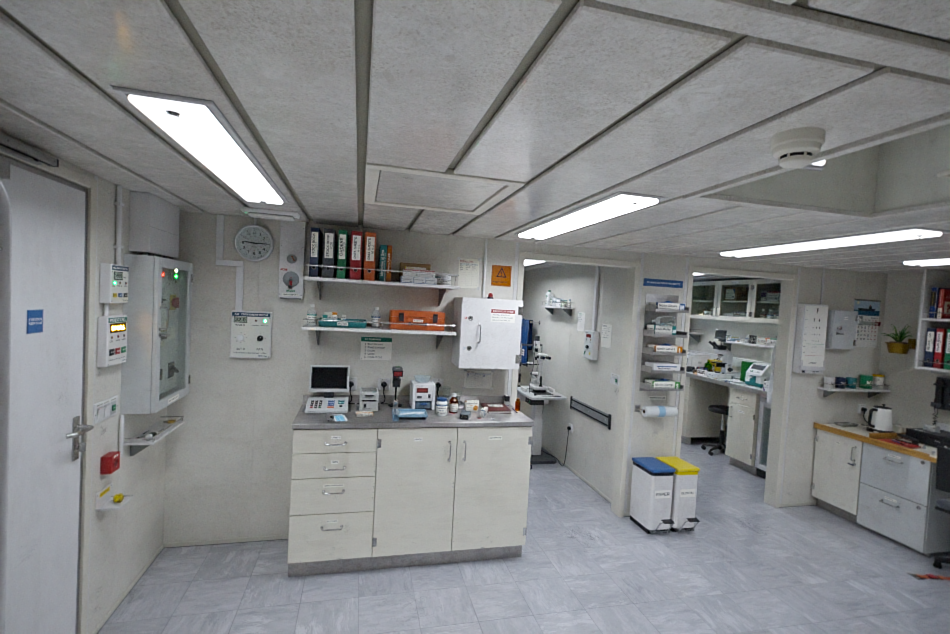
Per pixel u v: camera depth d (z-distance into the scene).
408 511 2.833
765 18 0.727
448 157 1.513
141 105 1.167
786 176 1.934
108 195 2.173
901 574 3.171
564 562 3.062
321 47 0.884
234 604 2.488
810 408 4.192
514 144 1.357
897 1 0.680
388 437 2.779
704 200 1.886
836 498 4.013
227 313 3.004
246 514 3.100
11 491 1.642
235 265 2.982
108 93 1.207
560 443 5.063
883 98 0.971
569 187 1.808
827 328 4.147
